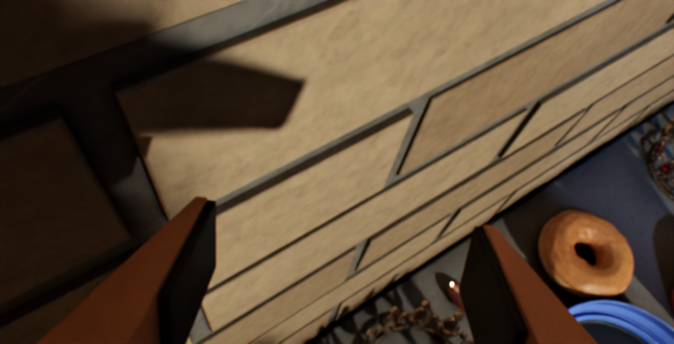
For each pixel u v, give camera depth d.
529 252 0.592
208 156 0.144
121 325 0.075
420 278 0.562
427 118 0.226
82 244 0.144
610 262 0.560
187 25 0.107
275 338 0.415
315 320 0.463
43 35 0.087
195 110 0.125
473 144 0.302
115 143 0.123
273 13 0.119
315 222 0.242
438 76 0.194
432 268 0.569
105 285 0.083
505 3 0.179
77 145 0.112
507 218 0.611
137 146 0.125
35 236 0.128
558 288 0.575
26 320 0.157
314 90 0.150
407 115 0.207
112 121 0.117
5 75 0.089
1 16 0.081
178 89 0.116
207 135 0.136
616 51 0.328
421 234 0.433
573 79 0.330
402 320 0.537
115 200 0.141
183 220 0.102
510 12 0.187
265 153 0.162
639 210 0.637
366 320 0.533
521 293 0.091
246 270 0.246
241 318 0.309
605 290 0.544
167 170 0.138
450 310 0.548
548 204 0.627
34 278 0.143
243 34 0.119
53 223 0.128
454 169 0.323
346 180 0.222
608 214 0.629
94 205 0.132
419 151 0.255
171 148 0.132
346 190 0.232
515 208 0.619
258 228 0.206
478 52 0.198
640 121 0.723
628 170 0.665
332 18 0.129
